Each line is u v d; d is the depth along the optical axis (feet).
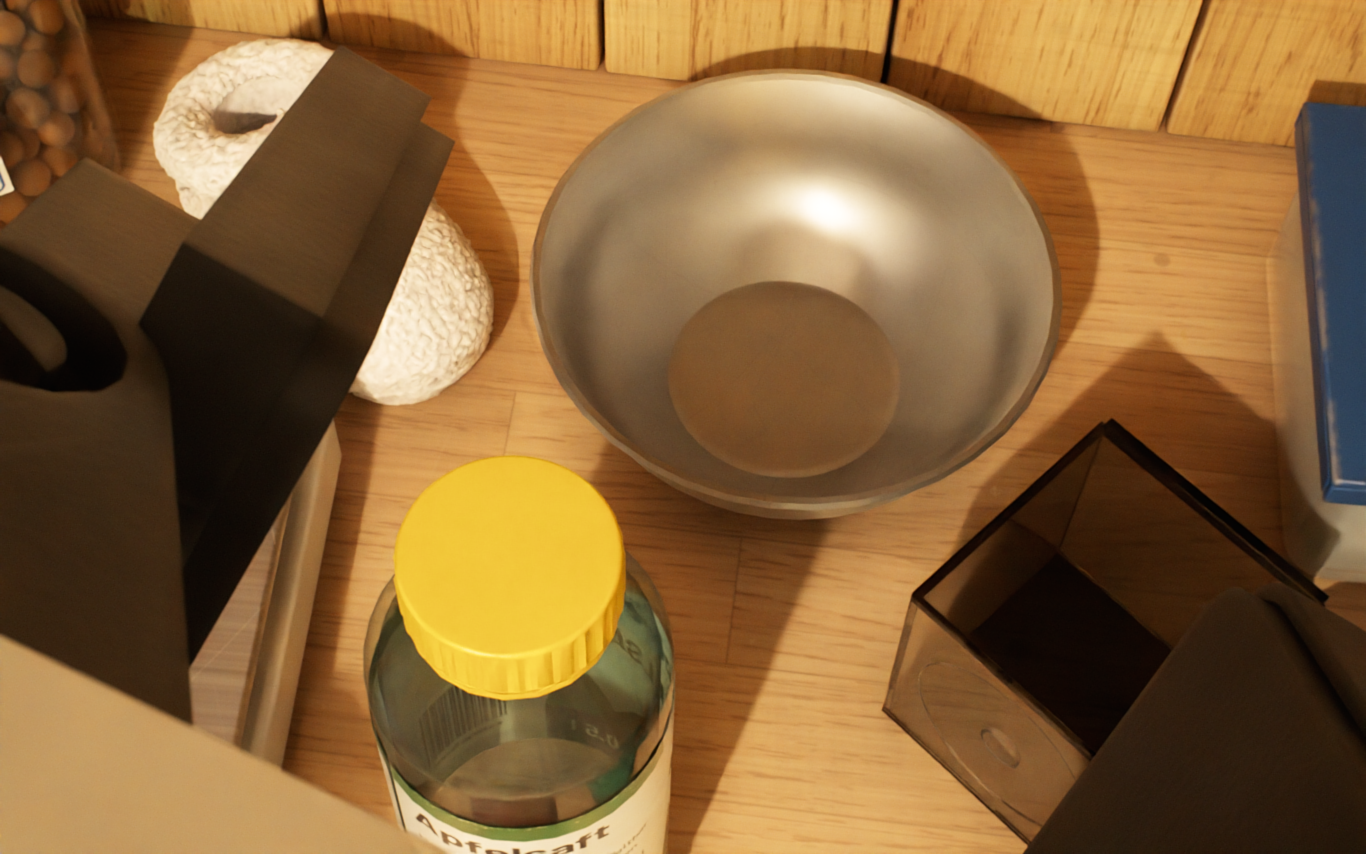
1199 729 0.360
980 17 2.279
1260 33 2.248
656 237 2.230
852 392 2.210
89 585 0.172
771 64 2.385
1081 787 0.389
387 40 2.429
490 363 2.233
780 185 2.259
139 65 2.424
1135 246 2.329
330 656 2.059
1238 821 0.333
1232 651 0.363
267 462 0.238
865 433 2.185
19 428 0.189
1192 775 0.354
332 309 0.245
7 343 0.209
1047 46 2.305
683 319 2.247
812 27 2.324
